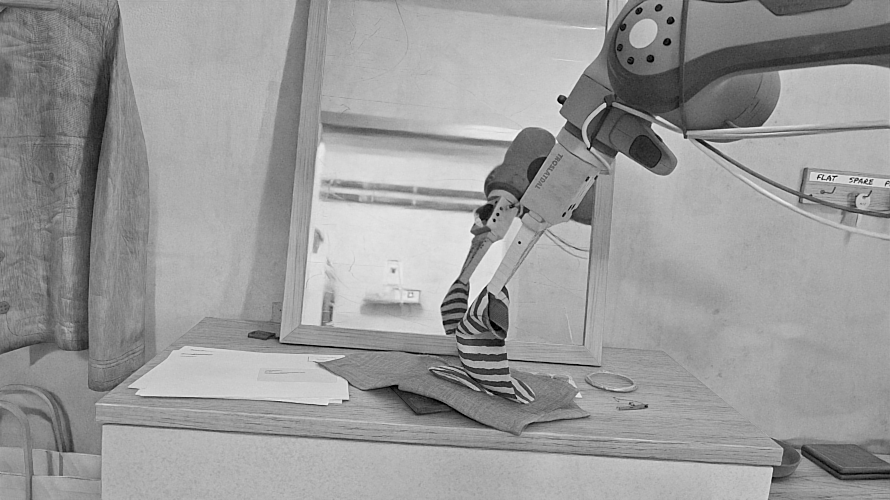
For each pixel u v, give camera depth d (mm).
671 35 499
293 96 1045
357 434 723
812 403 1164
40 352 1082
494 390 794
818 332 1146
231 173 1057
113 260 908
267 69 1037
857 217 1089
